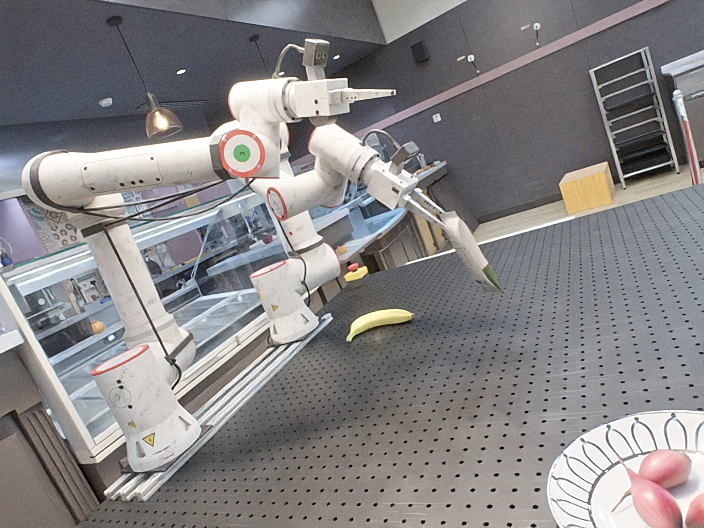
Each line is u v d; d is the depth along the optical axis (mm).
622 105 4838
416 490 606
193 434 954
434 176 5698
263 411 1027
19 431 1485
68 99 3599
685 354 648
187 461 938
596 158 5445
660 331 725
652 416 512
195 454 956
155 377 930
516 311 1007
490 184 6048
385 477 651
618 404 606
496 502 532
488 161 5961
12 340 1428
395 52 5978
